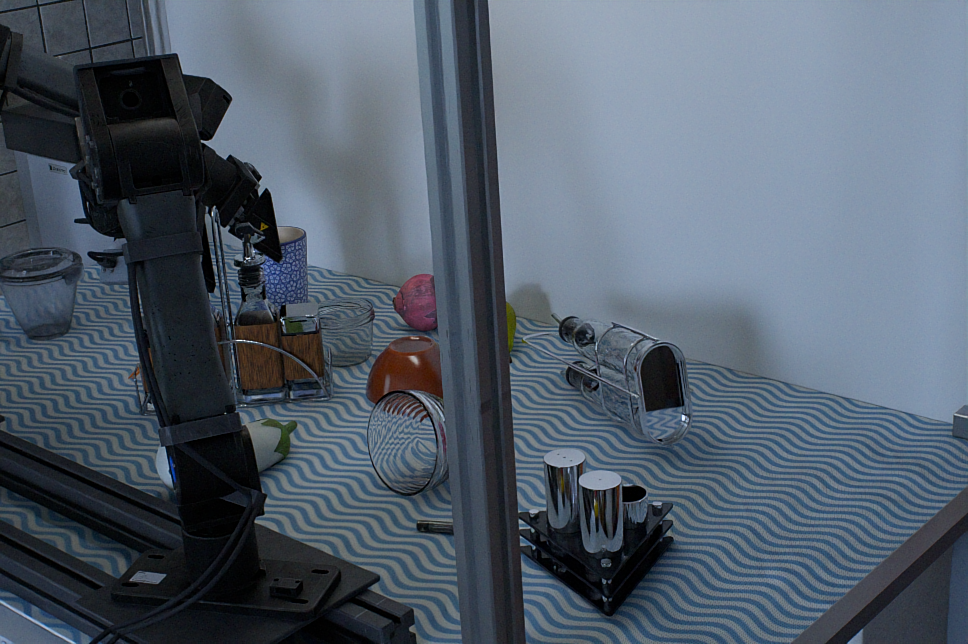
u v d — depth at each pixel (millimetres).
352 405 1743
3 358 1953
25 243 2923
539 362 1831
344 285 2144
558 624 1281
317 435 1671
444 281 849
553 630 1272
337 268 2201
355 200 2128
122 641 1268
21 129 2791
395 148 2041
